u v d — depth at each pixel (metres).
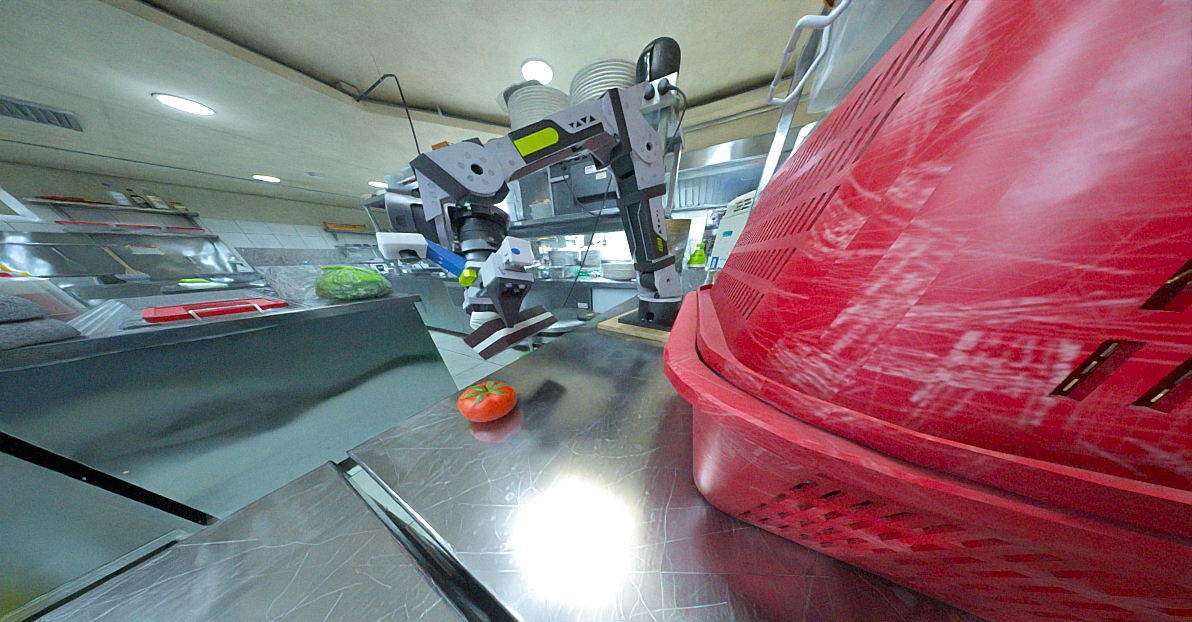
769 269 0.097
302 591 0.112
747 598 0.105
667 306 0.457
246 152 1.856
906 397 0.054
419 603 0.107
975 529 0.064
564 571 0.116
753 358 0.086
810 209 0.082
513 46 1.121
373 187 2.782
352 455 0.191
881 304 0.054
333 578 0.116
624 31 1.061
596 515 0.141
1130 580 0.055
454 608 0.105
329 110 1.380
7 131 1.499
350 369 0.761
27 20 0.846
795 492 0.089
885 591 0.106
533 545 0.127
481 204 0.281
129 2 0.827
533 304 1.510
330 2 0.913
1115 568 0.054
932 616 0.099
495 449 0.193
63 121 1.401
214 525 0.141
